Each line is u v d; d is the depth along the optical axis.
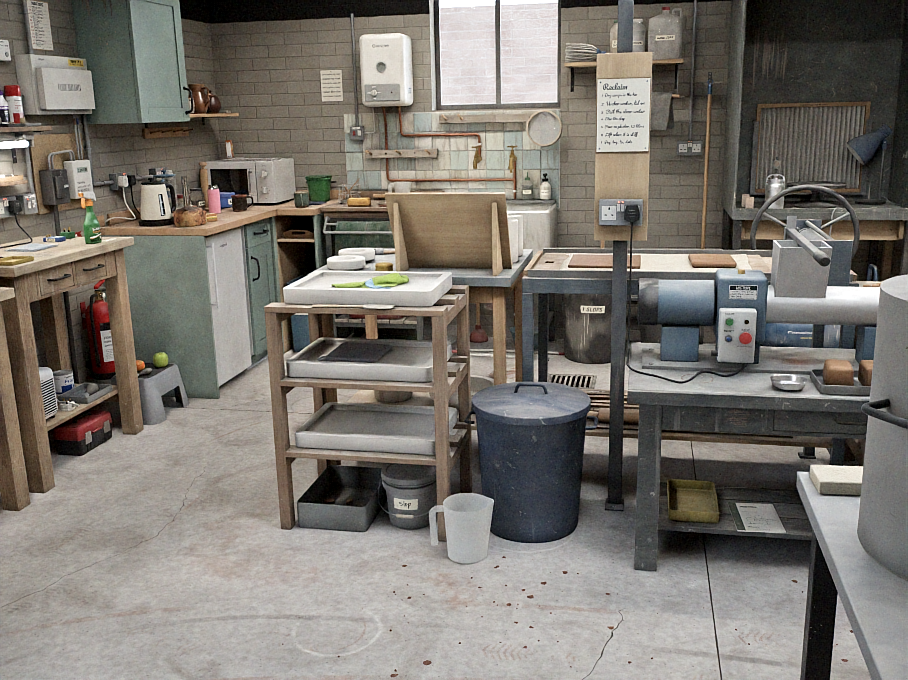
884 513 1.285
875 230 4.694
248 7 5.731
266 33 5.748
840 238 4.738
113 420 4.420
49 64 4.135
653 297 2.915
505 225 3.350
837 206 4.876
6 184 3.880
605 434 3.412
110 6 4.378
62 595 2.837
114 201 4.821
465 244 3.440
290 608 2.733
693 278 3.208
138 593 2.838
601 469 3.727
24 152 4.099
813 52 4.986
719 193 5.431
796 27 4.973
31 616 2.721
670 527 2.928
